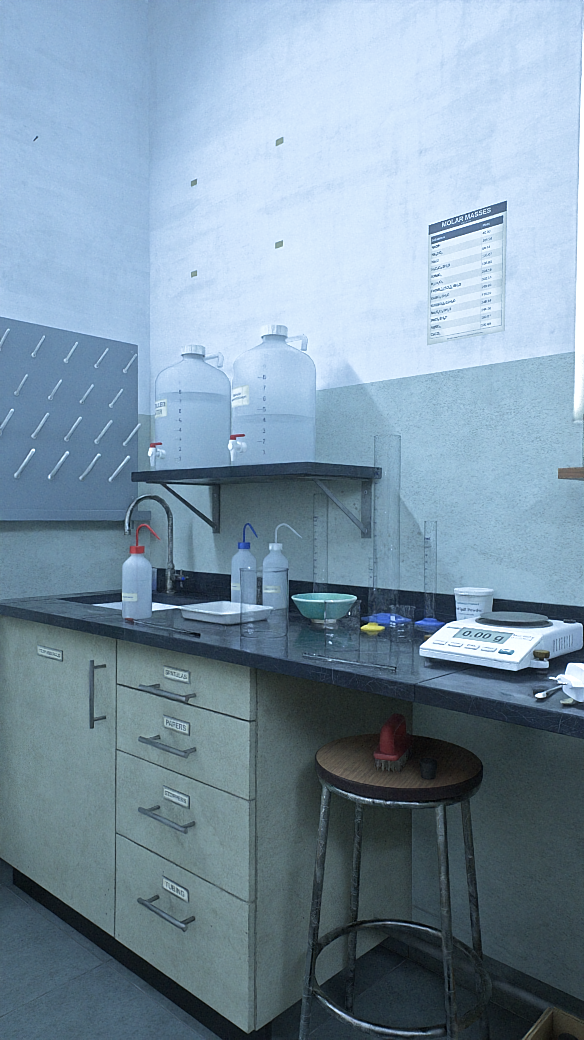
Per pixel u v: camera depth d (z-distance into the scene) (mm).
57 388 2382
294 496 2175
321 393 2098
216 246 2401
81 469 2449
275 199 2215
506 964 1730
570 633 1351
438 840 1319
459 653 1275
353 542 2025
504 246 1709
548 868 1656
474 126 1761
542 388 1650
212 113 2406
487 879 1759
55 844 2013
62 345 2393
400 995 1771
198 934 1597
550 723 1004
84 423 2455
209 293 2428
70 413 2417
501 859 1734
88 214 2471
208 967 1575
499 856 1737
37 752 2078
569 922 1626
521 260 1682
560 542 1626
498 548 1727
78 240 2445
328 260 2075
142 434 2640
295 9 2150
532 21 1662
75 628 1848
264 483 2262
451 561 1814
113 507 2541
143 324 2636
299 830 1589
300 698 1585
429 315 1849
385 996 1767
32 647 2093
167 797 1665
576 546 1602
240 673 1497
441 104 1822
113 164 2538
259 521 2279
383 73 1940
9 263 2276
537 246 1656
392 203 1924
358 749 1521
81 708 1917
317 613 1746
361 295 1996
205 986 1582
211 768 1562
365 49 1979
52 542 2393
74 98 2429
